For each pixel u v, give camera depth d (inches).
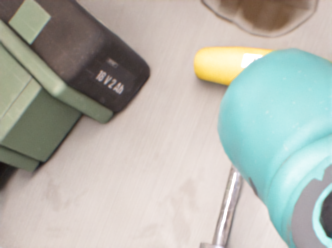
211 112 21.01
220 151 20.69
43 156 22.37
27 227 22.89
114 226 21.66
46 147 22.18
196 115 21.19
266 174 5.02
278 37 20.57
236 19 21.19
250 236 19.91
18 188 23.28
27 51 20.36
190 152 21.06
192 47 21.62
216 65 20.06
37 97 20.47
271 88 5.13
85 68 19.64
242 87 5.31
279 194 4.85
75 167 22.55
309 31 20.23
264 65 5.30
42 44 20.00
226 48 20.14
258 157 5.07
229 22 21.27
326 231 4.36
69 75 19.58
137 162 21.71
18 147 21.34
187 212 20.78
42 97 20.61
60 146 22.91
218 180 20.57
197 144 21.02
